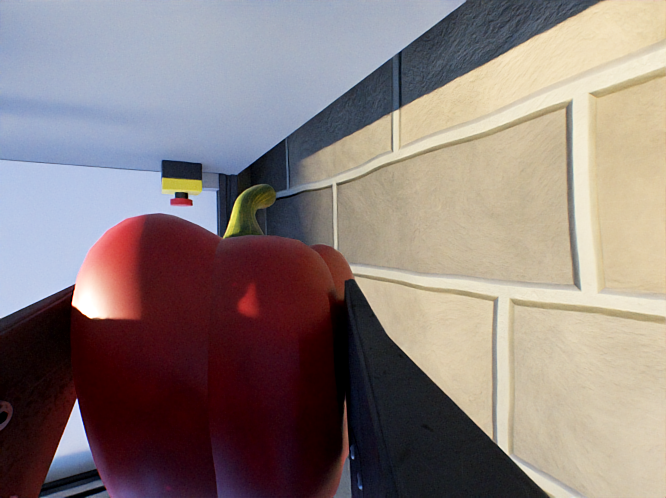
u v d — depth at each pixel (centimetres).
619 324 21.9
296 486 6.9
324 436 7.2
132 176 68.3
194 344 7.0
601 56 22.6
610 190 22.2
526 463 27.6
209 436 6.9
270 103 35.6
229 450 6.8
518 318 28.0
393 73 41.8
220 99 34.5
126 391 6.7
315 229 62.4
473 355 32.0
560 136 24.9
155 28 22.8
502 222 29.1
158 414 6.7
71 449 63.7
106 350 6.8
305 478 6.9
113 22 22.1
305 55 26.3
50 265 62.0
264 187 13.0
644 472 20.9
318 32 23.4
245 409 6.8
